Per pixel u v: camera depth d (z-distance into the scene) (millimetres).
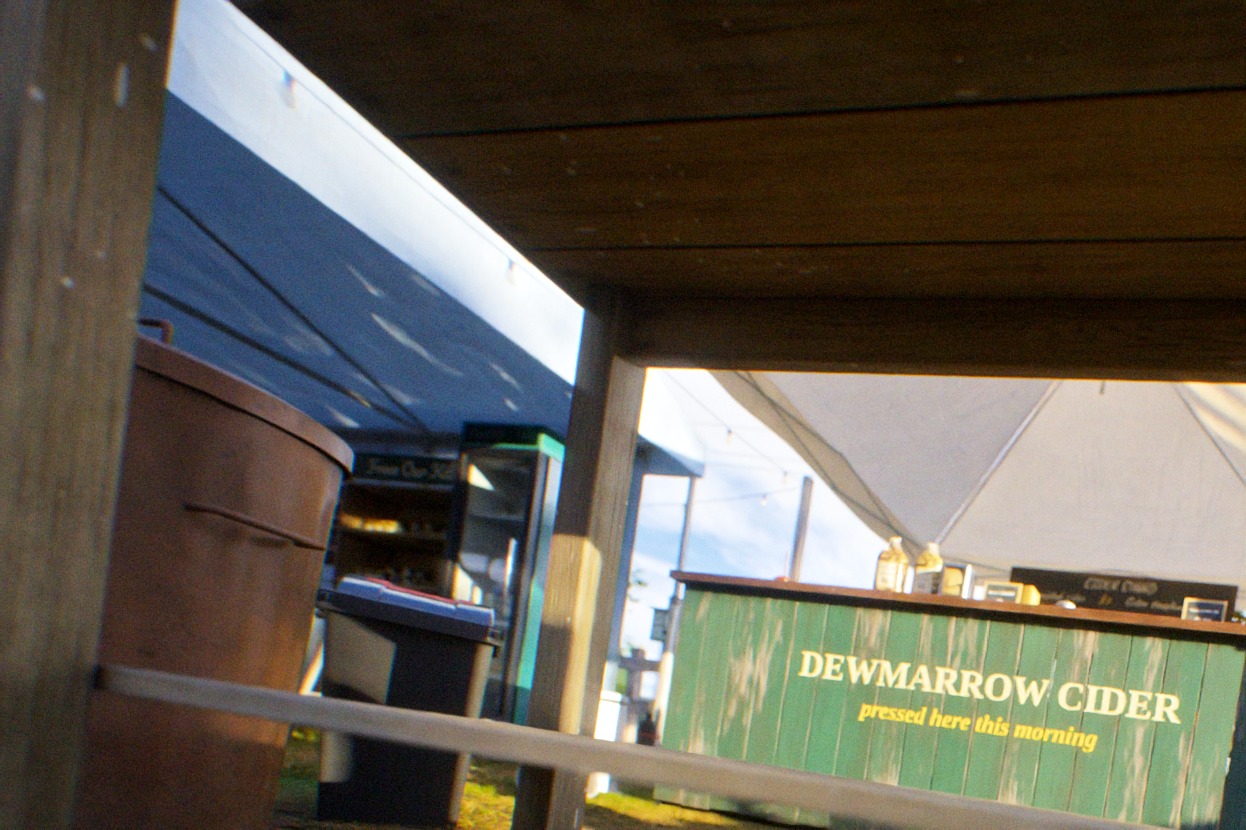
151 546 759
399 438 4923
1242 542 4528
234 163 3309
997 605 2270
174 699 518
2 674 485
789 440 3385
